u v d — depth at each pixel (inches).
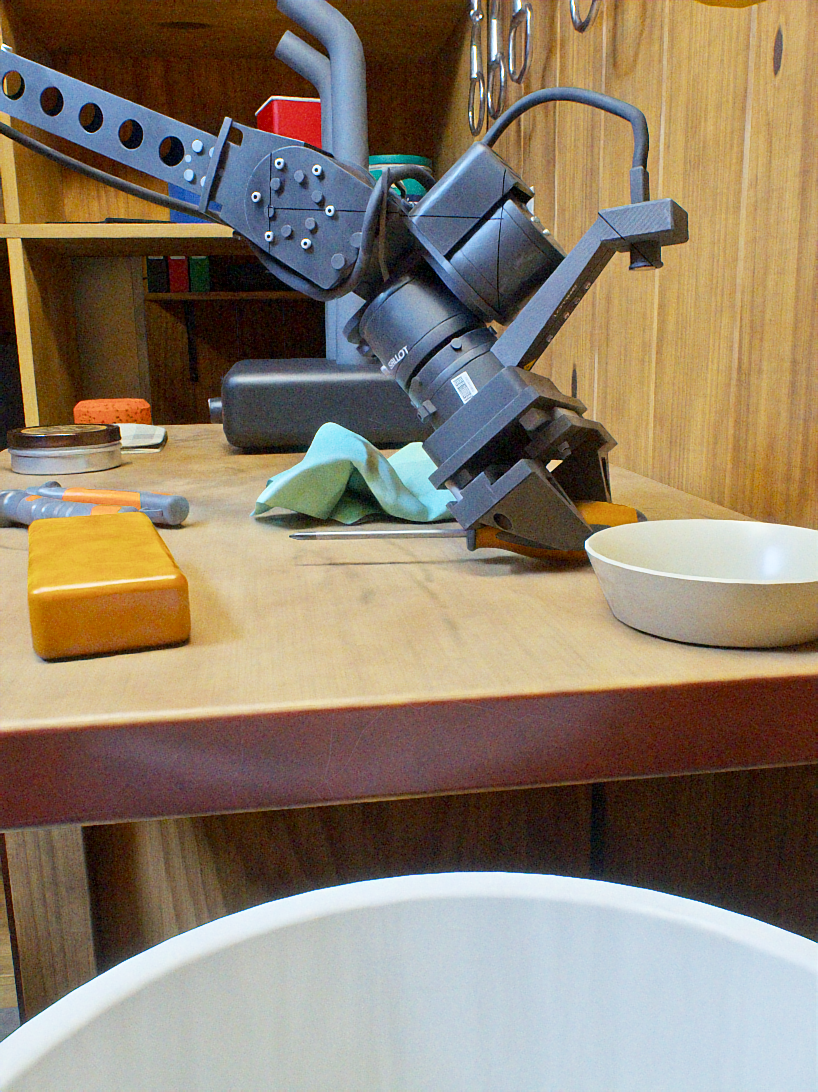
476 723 13.30
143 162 21.57
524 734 13.44
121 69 60.41
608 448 21.52
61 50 58.65
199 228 51.01
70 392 60.58
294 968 11.26
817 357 22.27
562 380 41.35
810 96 22.05
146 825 37.09
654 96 30.57
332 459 23.38
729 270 26.23
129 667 14.34
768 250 24.18
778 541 17.57
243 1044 11.00
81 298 63.40
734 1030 10.84
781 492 24.12
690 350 28.85
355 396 37.94
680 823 31.23
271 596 18.01
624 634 15.49
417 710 13.13
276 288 106.34
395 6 51.57
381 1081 11.77
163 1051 10.36
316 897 11.58
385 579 19.09
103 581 14.66
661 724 13.72
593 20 30.81
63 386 58.55
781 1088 10.53
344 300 39.38
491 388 18.95
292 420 37.78
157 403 116.07
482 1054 11.88
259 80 61.70
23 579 19.54
